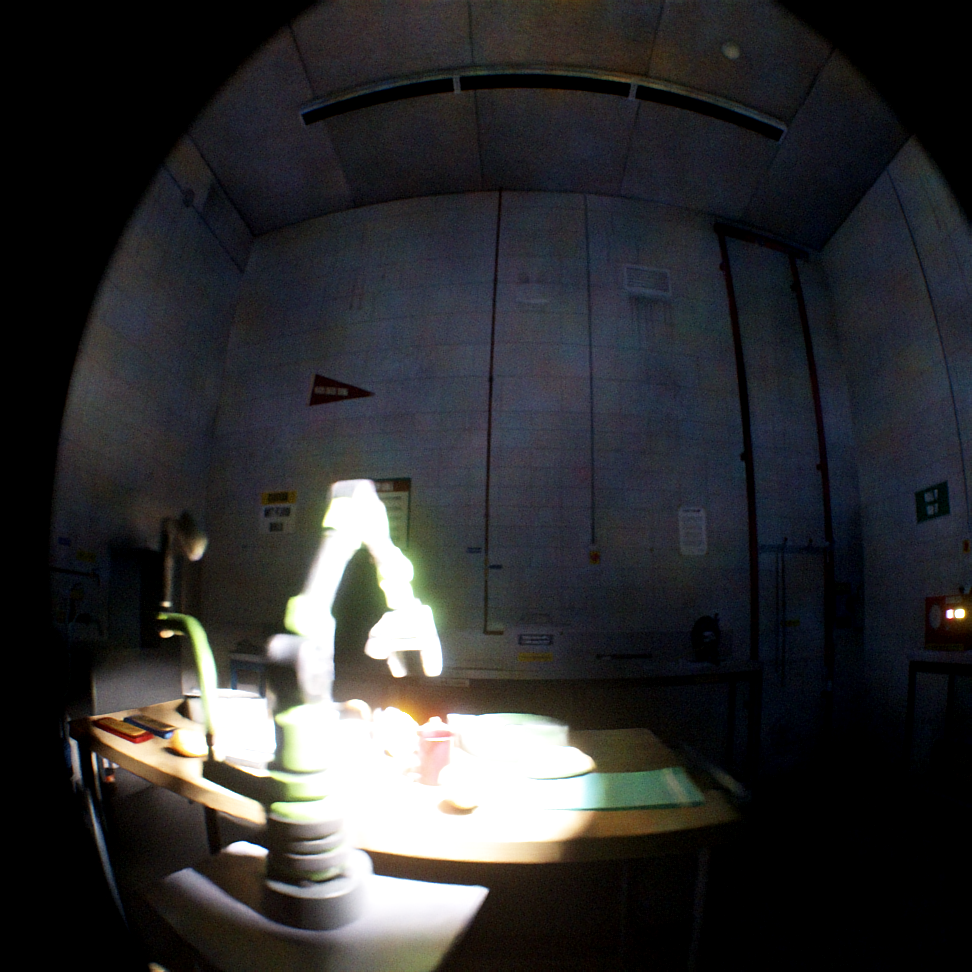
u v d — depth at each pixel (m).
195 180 2.135
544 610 3.220
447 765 0.861
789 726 3.256
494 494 3.251
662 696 3.223
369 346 3.276
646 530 3.289
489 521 3.238
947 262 1.871
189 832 1.808
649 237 3.453
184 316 2.487
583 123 2.715
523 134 2.826
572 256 3.404
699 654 2.933
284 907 0.455
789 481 3.376
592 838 0.656
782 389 3.428
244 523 3.142
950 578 2.259
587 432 3.311
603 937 1.654
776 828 2.411
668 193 3.346
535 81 2.279
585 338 3.359
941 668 1.847
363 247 3.330
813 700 3.279
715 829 0.665
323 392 3.233
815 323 3.500
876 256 2.711
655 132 2.727
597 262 3.409
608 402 3.334
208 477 3.143
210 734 0.545
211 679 0.561
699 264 3.462
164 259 2.057
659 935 1.613
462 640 3.160
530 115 2.648
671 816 0.712
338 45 1.762
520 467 3.273
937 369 2.234
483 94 2.435
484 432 3.275
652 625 3.250
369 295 3.304
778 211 3.241
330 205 3.238
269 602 3.118
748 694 3.255
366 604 3.161
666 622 3.256
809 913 1.508
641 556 3.275
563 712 3.184
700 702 3.234
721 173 3.001
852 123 2.020
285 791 0.495
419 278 3.331
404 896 0.597
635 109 2.540
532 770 0.900
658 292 3.408
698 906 0.699
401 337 3.292
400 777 0.883
